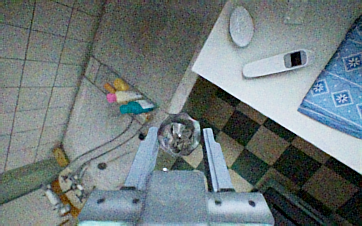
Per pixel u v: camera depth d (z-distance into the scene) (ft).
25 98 3.204
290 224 3.086
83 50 3.528
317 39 1.297
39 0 2.594
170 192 0.303
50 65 3.213
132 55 4.234
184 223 0.255
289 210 3.188
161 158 3.689
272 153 3.939
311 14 1.299
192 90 2.734
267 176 4.032
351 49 1.186
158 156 3.458
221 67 1.640
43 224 4.042
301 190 3.747
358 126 1.210
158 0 3.748
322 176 3.554
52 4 2.737
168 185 0.316
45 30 2.857
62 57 3.295
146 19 3.913
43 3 2.648
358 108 1.202
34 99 3.336
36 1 2.576
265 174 4.048
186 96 2.720
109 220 0.338
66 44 3.221
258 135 4.038
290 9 1.341
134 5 3.502
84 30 3.325
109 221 0.330
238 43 1.452
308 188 3.685
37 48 2.912
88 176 4.056
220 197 0.379
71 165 4.330
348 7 1.204
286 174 3.850
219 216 0.341
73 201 4.450
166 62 4.384
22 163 3.909
